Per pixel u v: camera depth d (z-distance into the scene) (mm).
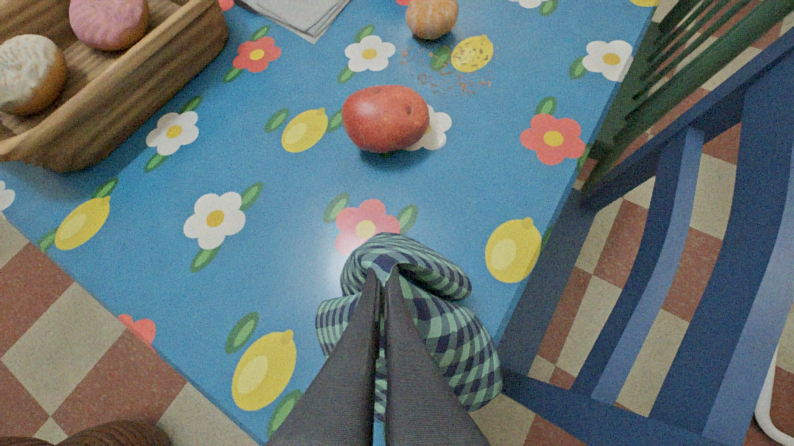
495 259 275
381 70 375
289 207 313
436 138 330
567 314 964
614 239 1041
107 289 295
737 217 264
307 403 70
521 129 326
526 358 521
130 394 979
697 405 192
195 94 385
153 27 435
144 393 977
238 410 246
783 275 206
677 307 946
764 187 250
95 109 322
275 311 274
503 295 263
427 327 146
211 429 923
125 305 287
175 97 386
